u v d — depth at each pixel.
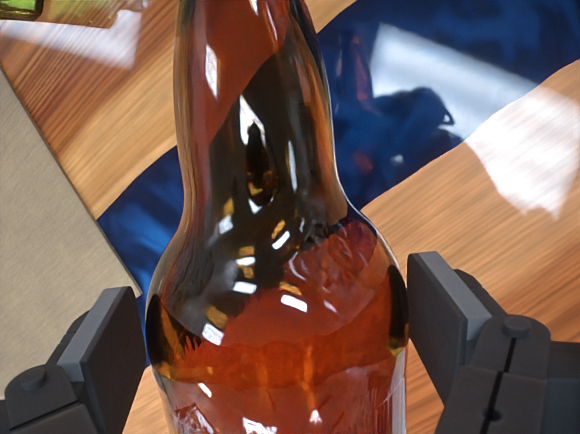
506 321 0.082
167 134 0.341
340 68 0.299
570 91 0.268
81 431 0.064
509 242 0.307
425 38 0.281
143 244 0.374
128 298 0.123
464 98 0.287
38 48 0.344
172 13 0.313
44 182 0.374
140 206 0.364
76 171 0.368
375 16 0.284
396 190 0.315
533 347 0.077
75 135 0.359
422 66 0.287
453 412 0.059
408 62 0.288
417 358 0.348
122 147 0.352
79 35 0.333
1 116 0.365
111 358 0.106
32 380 0.083
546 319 0.316
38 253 0.397
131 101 0.340
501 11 0.265
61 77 0.347
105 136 0.353
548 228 0.297
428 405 0.357
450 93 0.288
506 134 0.287
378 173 0.314
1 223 0.398
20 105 0.358
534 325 0.082
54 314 0.413
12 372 0.451
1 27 0.345
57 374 0.087
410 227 0.320
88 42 0.333
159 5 0.313
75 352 0.096
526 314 0.318
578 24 0.255
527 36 0.266
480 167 0.297
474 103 0.286
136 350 0.125
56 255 0.393
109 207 0.371
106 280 0.388
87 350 0.096
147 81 0.332
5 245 0.404
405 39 0.284
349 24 0.290
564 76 0.267
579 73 0.264
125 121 0.345
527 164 0.289
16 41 0.346
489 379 0.063
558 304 0.310
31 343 0.431
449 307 0.095
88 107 0.349
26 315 0.422
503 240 0.307
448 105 0.290
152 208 0.362
